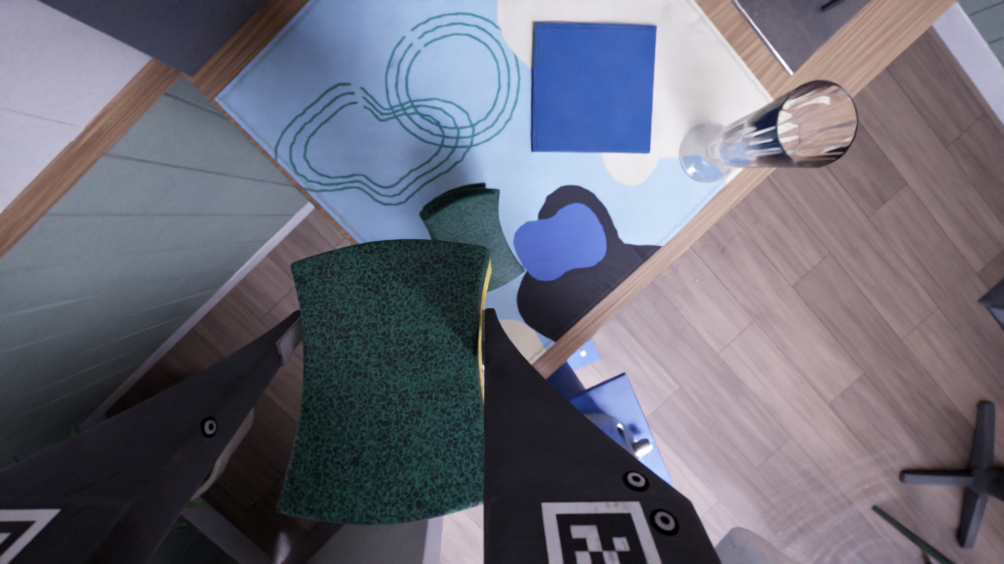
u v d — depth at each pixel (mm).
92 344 972
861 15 551
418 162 543
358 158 539
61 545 73
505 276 402
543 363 584
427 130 539
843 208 1531
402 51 527
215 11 467
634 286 577
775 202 1516
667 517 76
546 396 109
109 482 84
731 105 555
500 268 400
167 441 95
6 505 79
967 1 1352
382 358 140
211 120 656
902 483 1672
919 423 1645
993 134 1527
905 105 1499
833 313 1576
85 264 706
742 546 366
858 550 1697
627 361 1558
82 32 410
